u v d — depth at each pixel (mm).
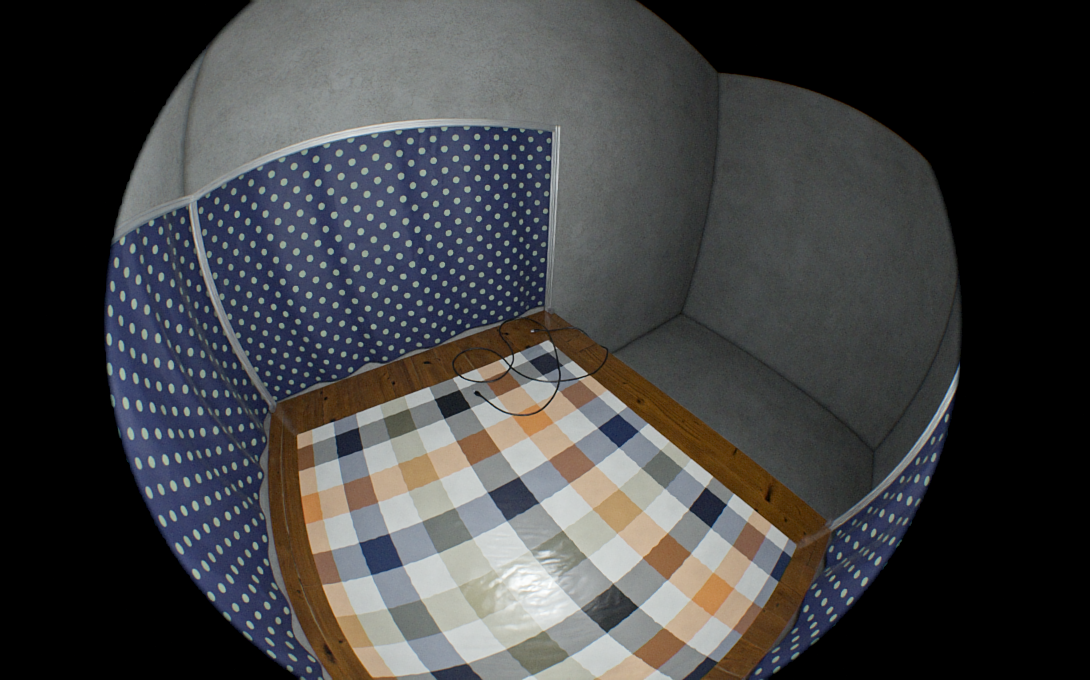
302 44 222
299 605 126
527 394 674
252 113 263
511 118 770
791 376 1571
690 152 1416
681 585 255
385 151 484
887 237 520
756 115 1134
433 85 570
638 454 519
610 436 565
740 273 1841
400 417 584
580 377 721
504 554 343
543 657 166
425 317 763
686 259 2036
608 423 596
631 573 299
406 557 310
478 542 359
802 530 242
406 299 711
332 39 279
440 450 521
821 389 1296
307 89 348
